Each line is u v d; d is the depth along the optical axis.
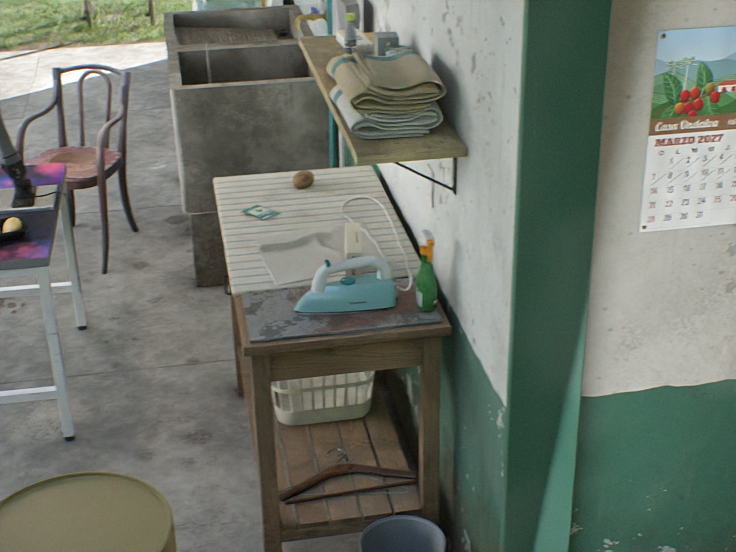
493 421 2.885
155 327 4.885
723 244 2.682
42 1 10.200
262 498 3.288
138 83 7.987
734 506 3.056
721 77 2.486
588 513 2.972
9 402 4.031
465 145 2.883
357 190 3.944
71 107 7.536
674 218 2.622
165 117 7.331
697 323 2.768
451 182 3.081
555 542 2.889
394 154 2.839
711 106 2.513
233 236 3.621
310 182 3.960
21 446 4.119
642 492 2.975
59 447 4.111
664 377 2.822
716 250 2.685
